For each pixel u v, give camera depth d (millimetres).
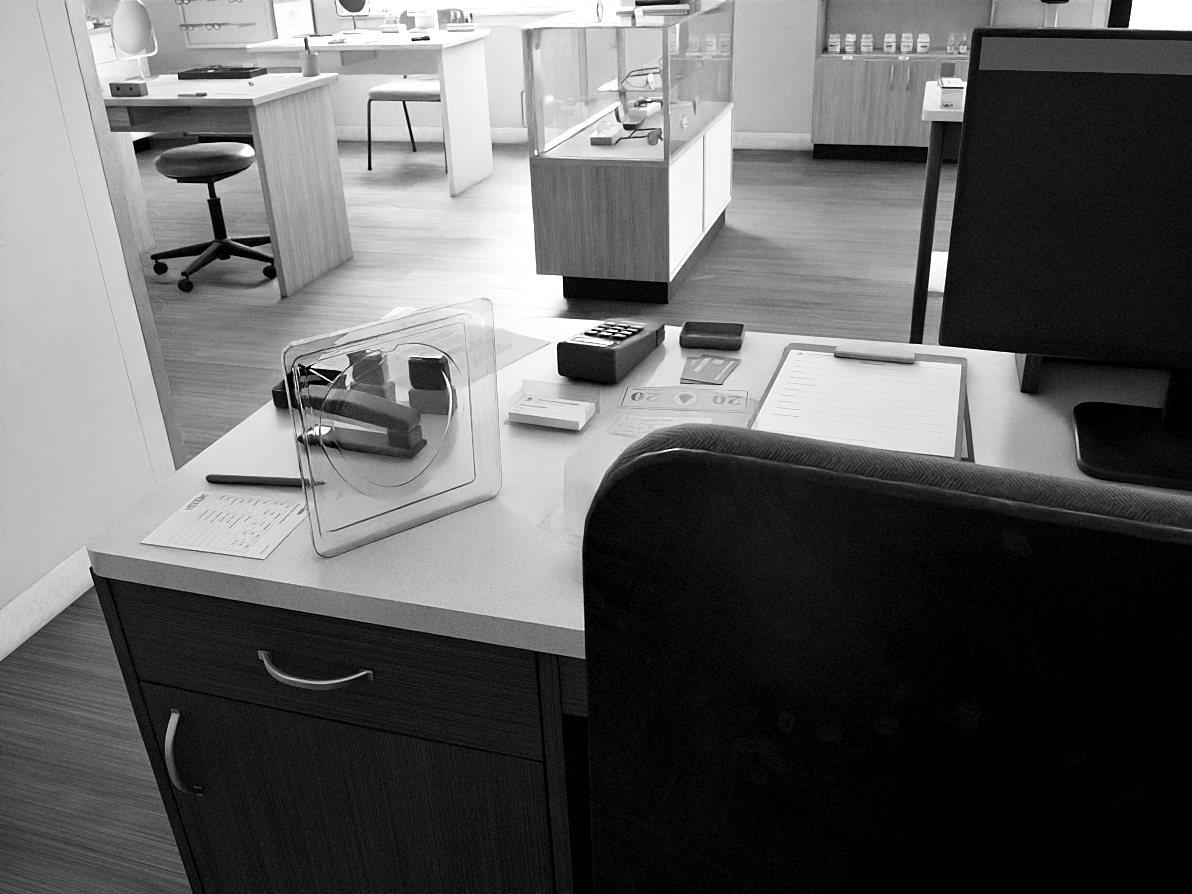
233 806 1154
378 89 5793
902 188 5166
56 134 2077
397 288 4061
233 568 980
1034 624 510
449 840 1068
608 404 1272
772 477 541
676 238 3732
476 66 5445
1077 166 1009
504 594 926
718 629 592
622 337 1342
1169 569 474
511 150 6353
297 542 1017
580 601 912
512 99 6433
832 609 554
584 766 1037
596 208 3638
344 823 1107
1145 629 488
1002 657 523
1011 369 1320
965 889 586
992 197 1050
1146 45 943
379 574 962
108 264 2255
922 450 1097
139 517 1072
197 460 1182
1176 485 1035
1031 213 1043
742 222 4710
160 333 3721
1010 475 516
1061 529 489
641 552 601
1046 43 971
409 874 1114
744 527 559
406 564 975
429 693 978
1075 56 967
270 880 1199
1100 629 498
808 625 563
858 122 5594
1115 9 5269
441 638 942
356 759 1053
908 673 549
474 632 913
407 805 1062
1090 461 1074
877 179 5350
